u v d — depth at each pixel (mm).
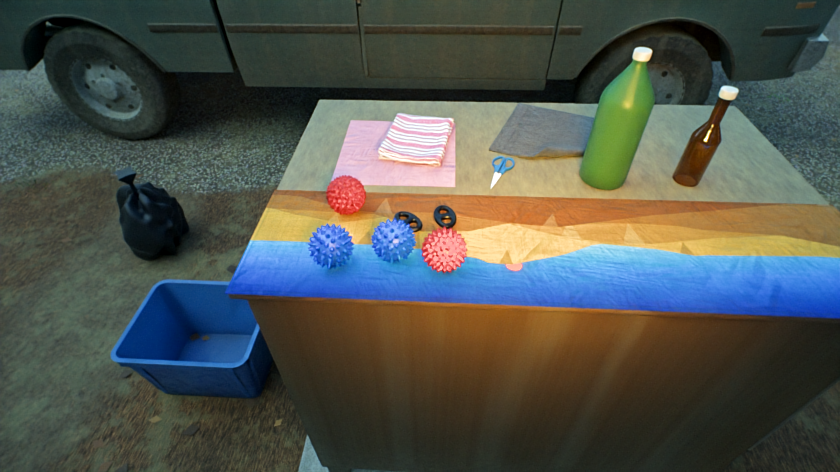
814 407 1719
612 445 1250
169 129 3332
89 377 1855
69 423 1715
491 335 917
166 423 1709
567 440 1246
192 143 3183
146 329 1731
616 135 949
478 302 814
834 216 971
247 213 2611
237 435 1672
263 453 1624
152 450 1637
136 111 3088
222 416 1726
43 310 2114
